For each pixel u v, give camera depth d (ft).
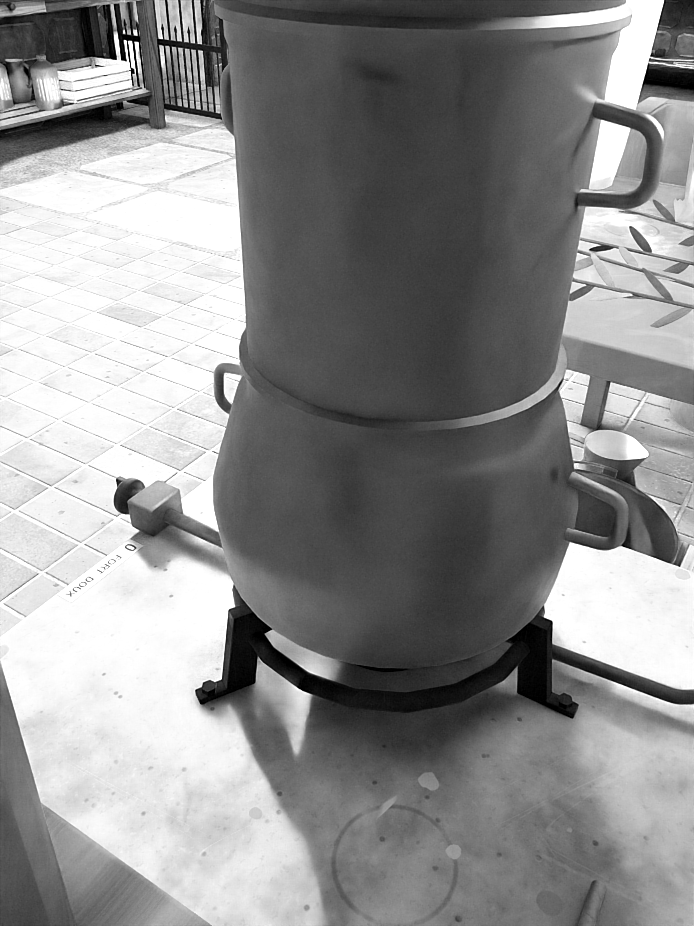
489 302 1.390
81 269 10.547
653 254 3.262
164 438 7.324
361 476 1.554
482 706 2.062
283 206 1.365
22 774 0.803
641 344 2.728
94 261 10.787
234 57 1.348
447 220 1.288
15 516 6.390
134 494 2.632
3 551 6.066
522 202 1.310
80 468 6.947
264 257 1.465
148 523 2.550
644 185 1.343
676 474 6.972
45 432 7.380
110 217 12.233
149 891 1.154
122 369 8.365
